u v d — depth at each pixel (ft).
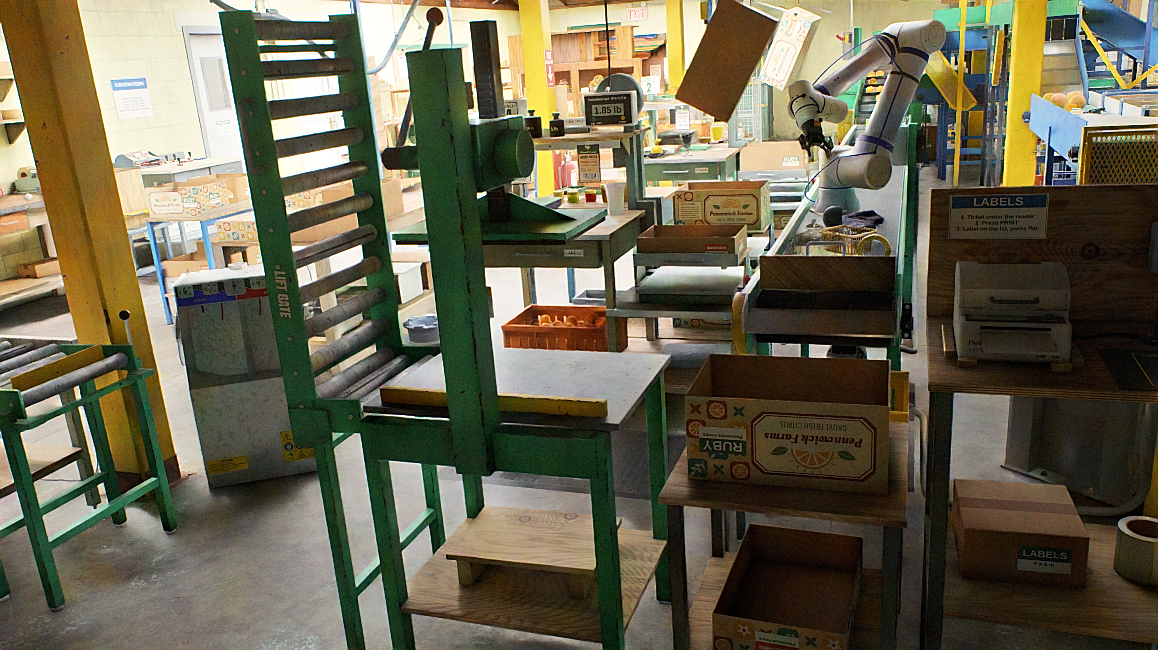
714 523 8.216
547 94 24.460
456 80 6.221
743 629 6.805
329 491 7.664
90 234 10.931
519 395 7.088
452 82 6.168
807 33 19.644
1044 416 10.636
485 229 6.998
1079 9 22.384
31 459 10.976
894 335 8.444
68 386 9.407
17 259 23.479
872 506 6.217
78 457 11.249
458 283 6.510
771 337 9.238
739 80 13.178
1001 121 24.474
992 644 7.844
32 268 22.640
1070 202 6.434
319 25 7.635
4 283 21.926
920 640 7.714
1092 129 13.868
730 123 21.188
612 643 7.136
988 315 5.920
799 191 19.817
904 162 15.463
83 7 25.115
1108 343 6.113
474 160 6.510
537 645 8.286
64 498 10.361
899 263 8.924
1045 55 22.068
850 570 7.883
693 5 49.553
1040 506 6.582
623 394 7.310
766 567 8.039
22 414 8.889
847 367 7.164
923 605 7.611
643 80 21.677
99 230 11.049
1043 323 5.722
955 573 6.533
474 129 6.439
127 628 9.029
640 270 13.088
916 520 9.923
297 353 7.518
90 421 10.742
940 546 6.008
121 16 26.322
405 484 11.706
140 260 27.227
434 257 6.514
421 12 42.268
